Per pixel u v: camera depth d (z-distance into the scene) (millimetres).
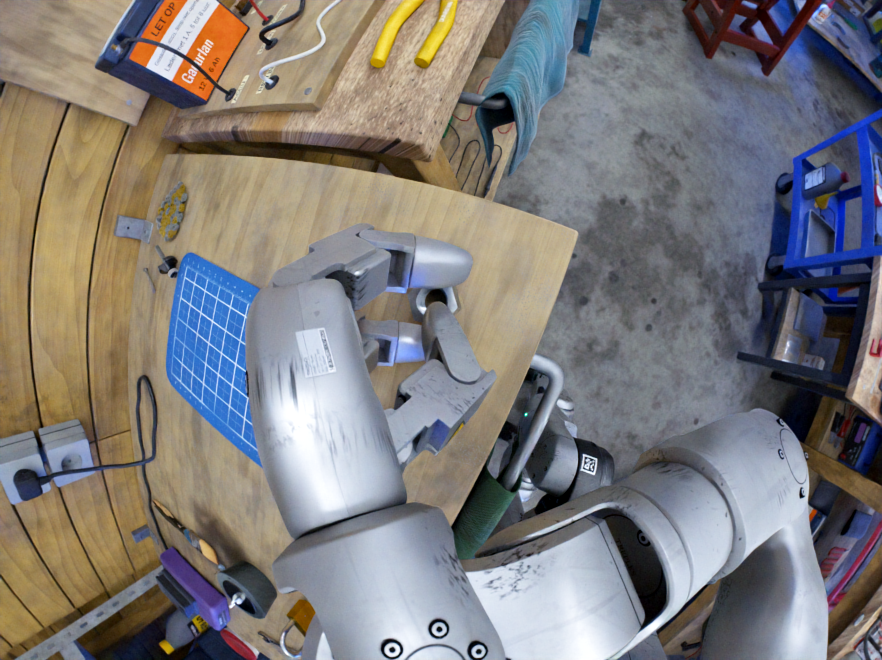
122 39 97
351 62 188
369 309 221
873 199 228
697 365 888
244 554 302
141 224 297
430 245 137
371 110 187
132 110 200
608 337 972
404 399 113
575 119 918
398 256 144
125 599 292
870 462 318
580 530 69
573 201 959
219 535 312
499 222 194
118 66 114
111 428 328
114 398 330
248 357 79
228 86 207
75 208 196
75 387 255
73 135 151
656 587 65
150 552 418
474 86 719
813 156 595
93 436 292
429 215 204
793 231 585
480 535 254
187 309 276
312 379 74
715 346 862
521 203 1005
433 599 50
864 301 296
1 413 130
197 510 320
